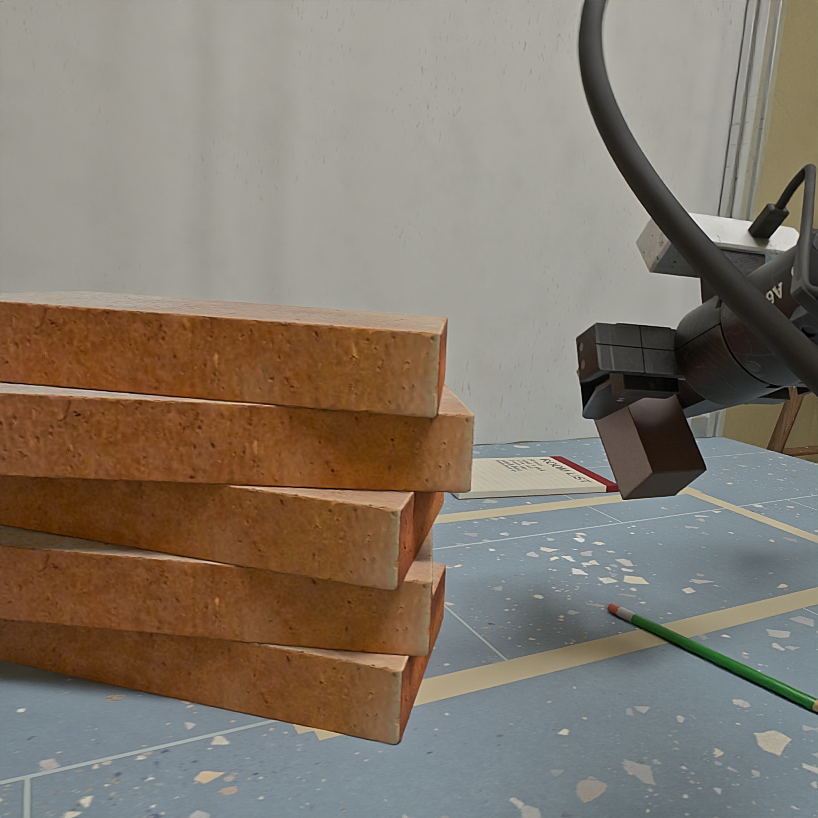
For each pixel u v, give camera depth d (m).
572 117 0.950
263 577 0.349
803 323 0.280
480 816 0.303
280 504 0.339
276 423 0.341
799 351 0.094
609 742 0.359
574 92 0.944
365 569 0.334
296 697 0.354
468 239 0.914
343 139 0.817
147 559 0.350
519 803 0.312
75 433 0.332
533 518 0.695
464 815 0.303
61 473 0.334
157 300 0.429
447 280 0.916
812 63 1.895
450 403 0.378
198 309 0.376
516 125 0.914
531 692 0.399
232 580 0.350
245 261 0.793
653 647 0.459
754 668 0.440
